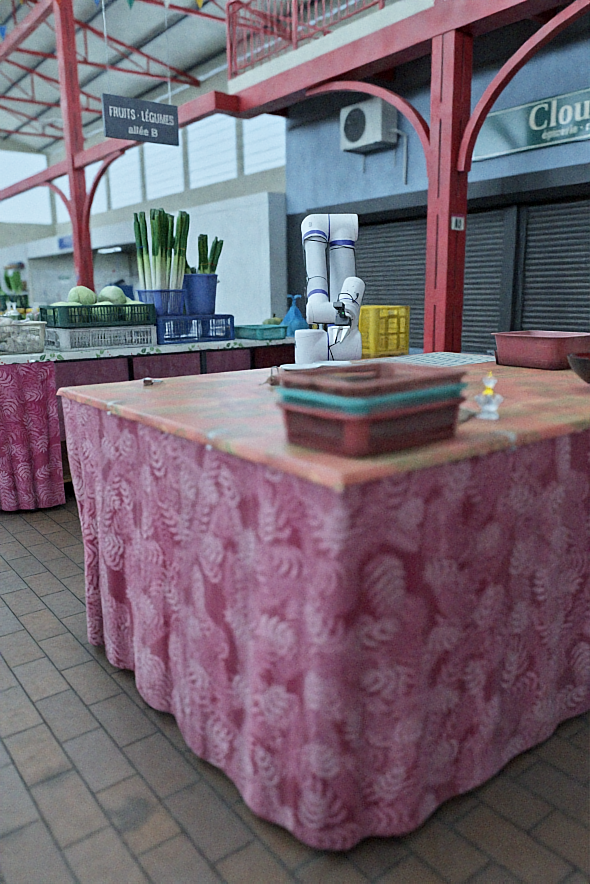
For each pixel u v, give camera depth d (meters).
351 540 1.261
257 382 2.458
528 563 1.651
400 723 1.437
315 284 3.227
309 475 1.282
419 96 8.617
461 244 7.456
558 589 1.770
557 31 6.194
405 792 1.482
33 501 3.839
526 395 2.081
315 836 1.467
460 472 1.433
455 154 7.164
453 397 1.471
